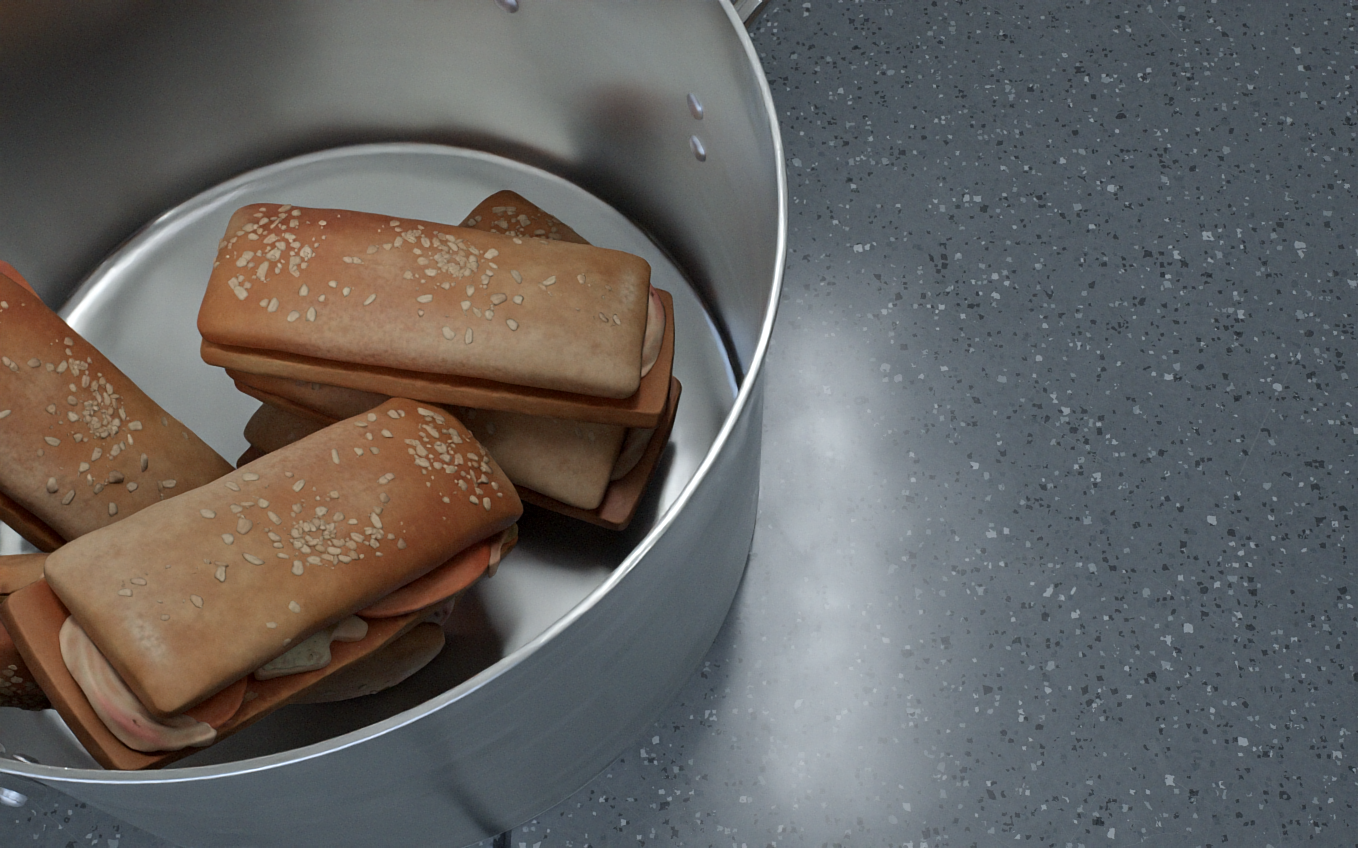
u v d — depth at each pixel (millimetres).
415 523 603
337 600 571
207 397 773
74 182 751
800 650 716
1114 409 763
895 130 835
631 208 796
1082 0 868
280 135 808
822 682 710
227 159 808
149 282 801
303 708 705
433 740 500
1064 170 821
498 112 787
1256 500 741
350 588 576
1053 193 816
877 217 812
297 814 545
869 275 798
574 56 709
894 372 774
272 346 634
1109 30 859
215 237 811
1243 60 848
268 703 567
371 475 606
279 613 554
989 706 703
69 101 714
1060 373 772
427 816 596
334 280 635
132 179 779
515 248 661
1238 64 847
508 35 723
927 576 729
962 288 793
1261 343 776
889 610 723
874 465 754
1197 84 842
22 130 704
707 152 654
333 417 693
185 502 566
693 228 736
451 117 803
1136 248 801
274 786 491
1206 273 793
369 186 822
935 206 814
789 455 757
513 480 680
